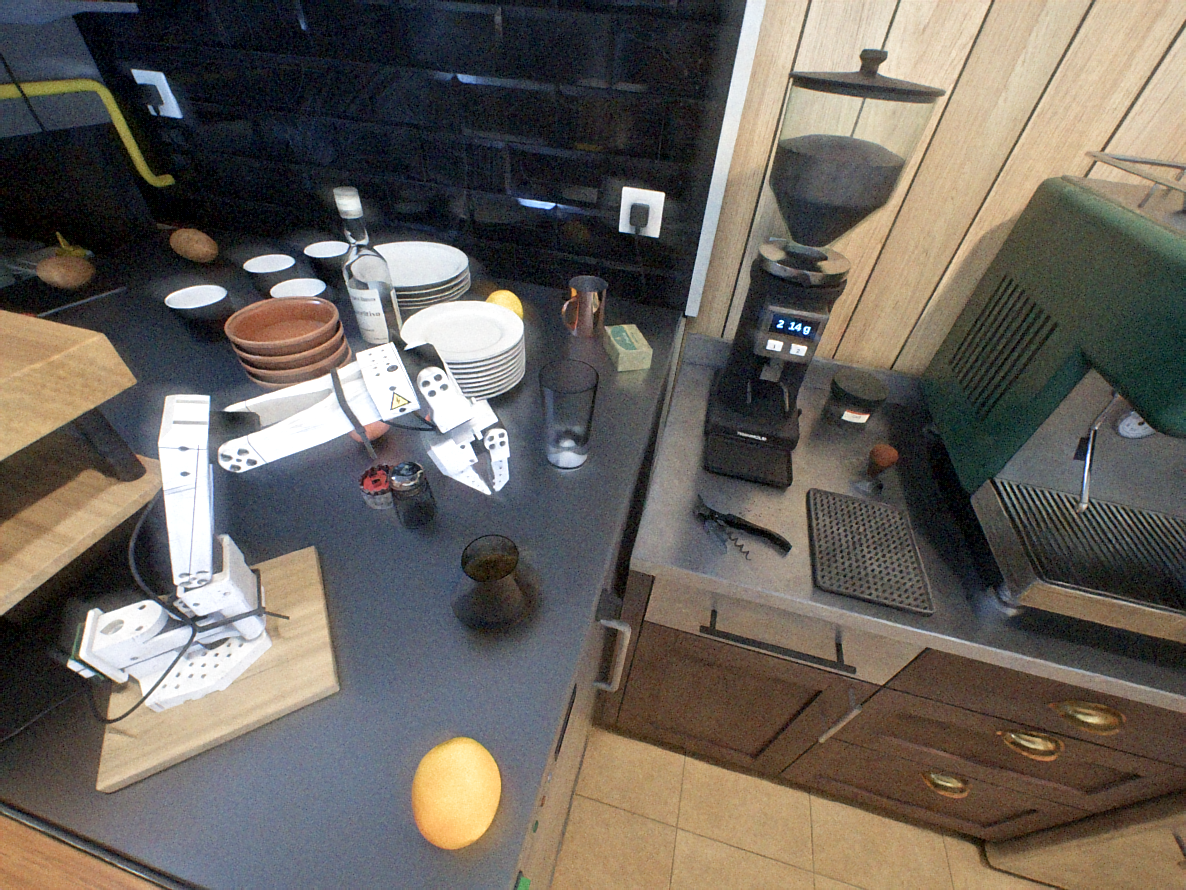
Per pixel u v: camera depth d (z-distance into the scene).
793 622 0.744
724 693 0.977
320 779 0.379
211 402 0.714
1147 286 0.497
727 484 0.815
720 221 0.923
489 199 1.010
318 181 1.082
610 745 1.296
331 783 0.377
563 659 0.464
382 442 0.675
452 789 0.327
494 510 0.597
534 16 0.792
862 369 1.005
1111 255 0.552
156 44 0.979
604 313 0.922
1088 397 0.593
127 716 0.387
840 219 0.648
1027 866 1.059
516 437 0.702
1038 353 0.638
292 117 1.005
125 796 0.360
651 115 0.841
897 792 1.079
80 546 0.426
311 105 0.977
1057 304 0.622
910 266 0.888
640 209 0.913
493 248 1.080
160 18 0.940
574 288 0.931
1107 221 0.570
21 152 0.960
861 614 0.646
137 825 0.348
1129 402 0.493
